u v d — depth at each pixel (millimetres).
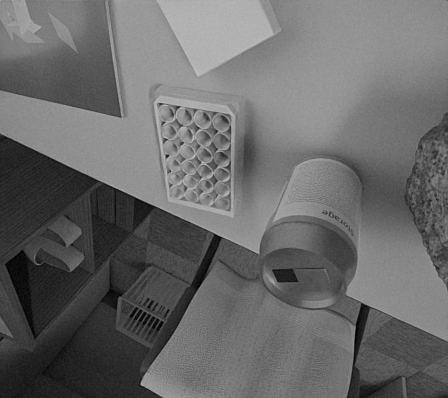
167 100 284
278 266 210
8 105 389
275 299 654
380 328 1476
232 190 316
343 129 263
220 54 239
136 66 296
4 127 416
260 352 578
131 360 1902
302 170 260
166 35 270
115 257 1935
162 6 234
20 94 363
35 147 416
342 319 658
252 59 256
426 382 1584
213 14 225
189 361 537
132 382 1816
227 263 1598
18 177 808
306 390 550
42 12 292
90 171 404
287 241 196
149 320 1944
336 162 260
